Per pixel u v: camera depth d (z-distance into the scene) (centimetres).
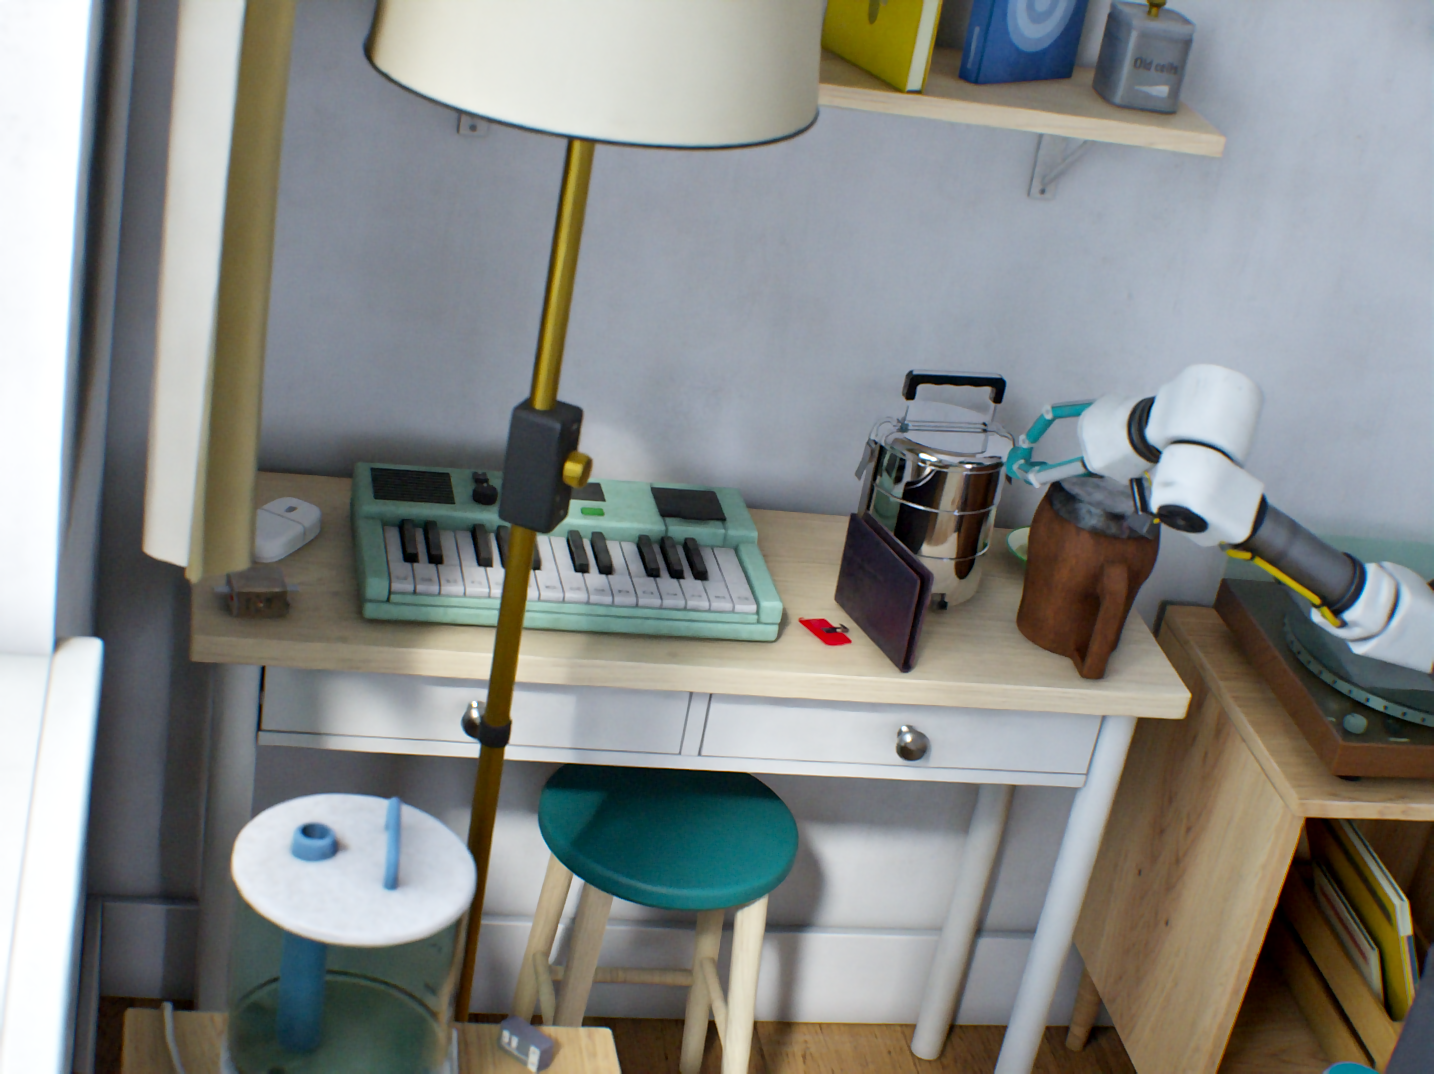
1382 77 242.0
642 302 240.1
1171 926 258.3
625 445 247.5
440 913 159.9
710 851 238.2
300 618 213.6
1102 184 242.6
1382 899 251.9
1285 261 250.5
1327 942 271.8
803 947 281.3
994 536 255.3
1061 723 233.2
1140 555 226.2
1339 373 258.4
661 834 239.5
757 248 239.5
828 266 241.8
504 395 242.4
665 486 238.5
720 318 242.5
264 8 147.0
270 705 216.7
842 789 273.4
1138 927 267.2
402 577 215.5
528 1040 183.4
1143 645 237.9
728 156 234.2
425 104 226.2
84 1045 238.9
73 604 186.9
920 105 213.8
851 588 230.6
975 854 270.4
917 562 221.8
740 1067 246.9
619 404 245.1
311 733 219.3
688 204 235.9
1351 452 263.6
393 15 161.4
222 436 161.4
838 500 255.0
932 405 240.0
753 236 238.8
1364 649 206.8
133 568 244.3
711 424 248.1
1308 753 240.1
